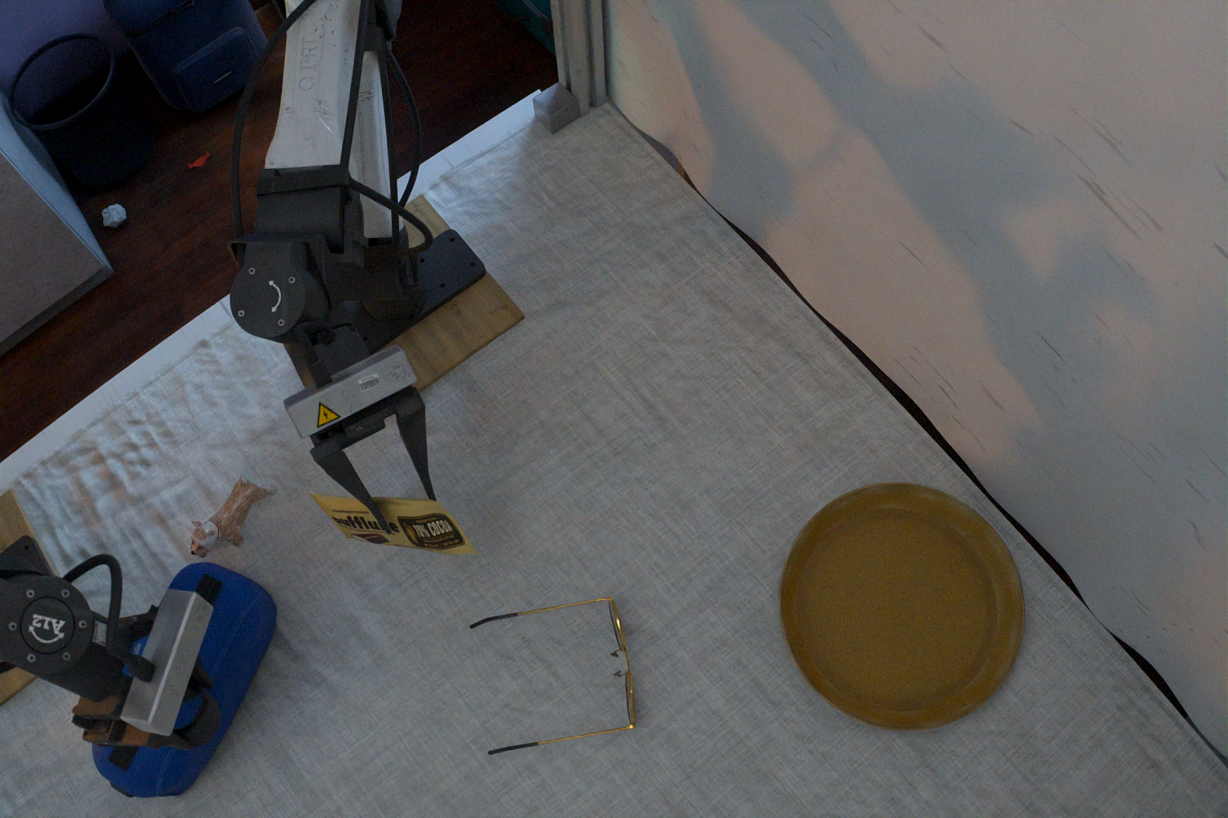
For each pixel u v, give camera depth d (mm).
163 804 890
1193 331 619
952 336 900
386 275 933
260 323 680
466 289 1081
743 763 913
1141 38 519
